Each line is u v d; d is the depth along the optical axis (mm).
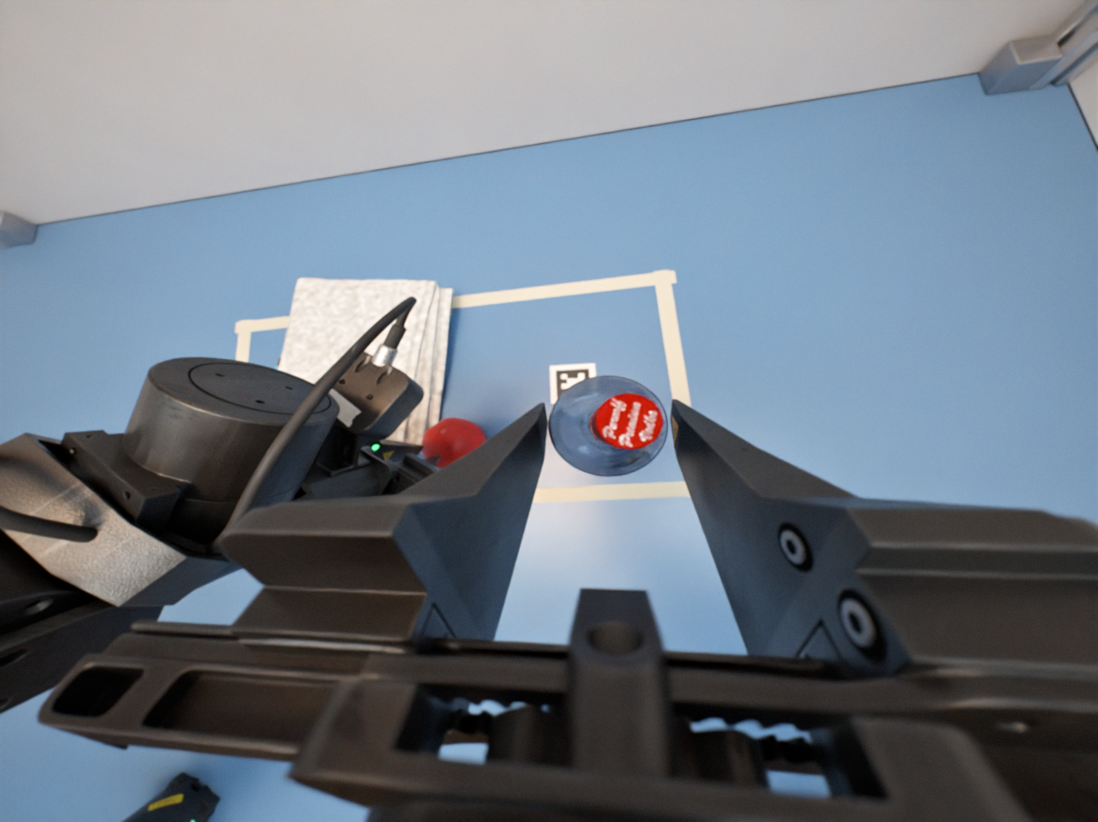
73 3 326
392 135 470
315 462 216
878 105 442
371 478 242
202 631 66
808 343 399
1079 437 350
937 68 426
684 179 456
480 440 379
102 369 515
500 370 439
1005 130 416
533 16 355
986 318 381
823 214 425
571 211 468
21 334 547
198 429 128
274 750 50
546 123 466
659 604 369
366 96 420
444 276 473
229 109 426
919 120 432
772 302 413
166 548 124
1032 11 375
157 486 127
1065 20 384
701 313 421
